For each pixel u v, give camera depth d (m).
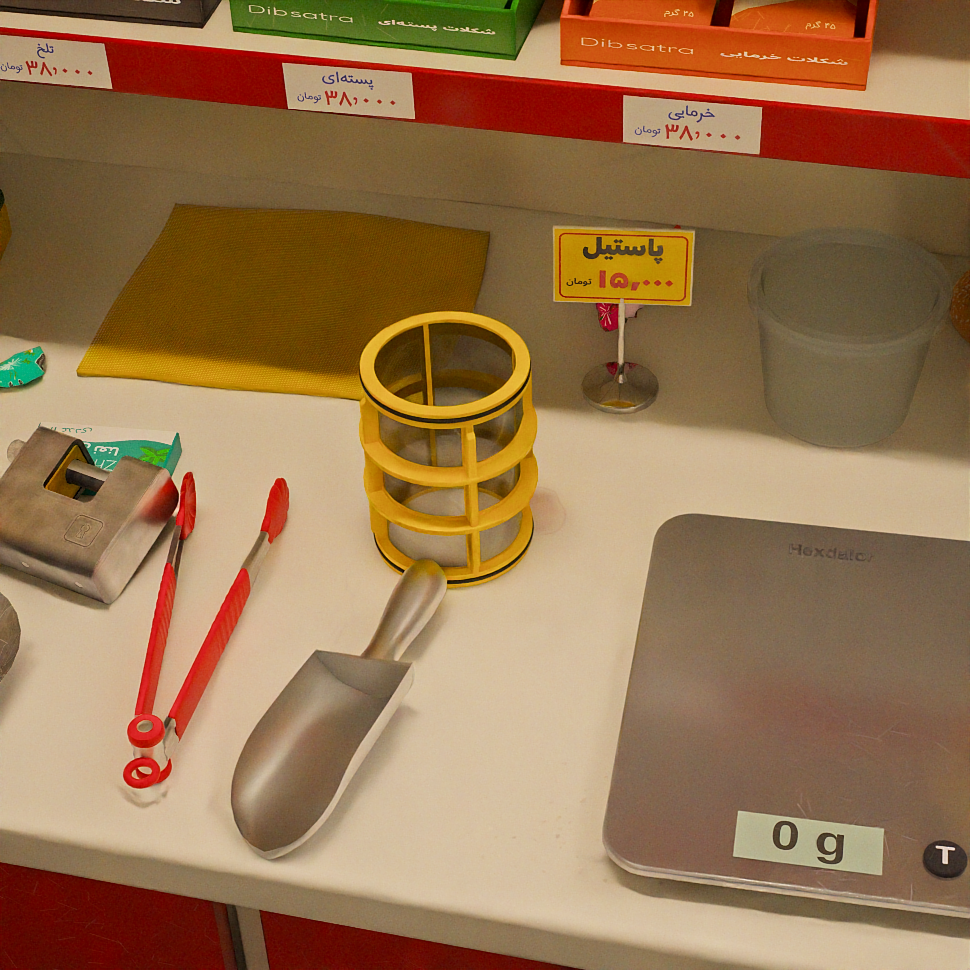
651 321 1.112
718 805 0.826
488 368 0.948
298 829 0.837
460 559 0.949
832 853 0.805
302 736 0.878
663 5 0.909
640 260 1.008
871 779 0.834
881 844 0.808
